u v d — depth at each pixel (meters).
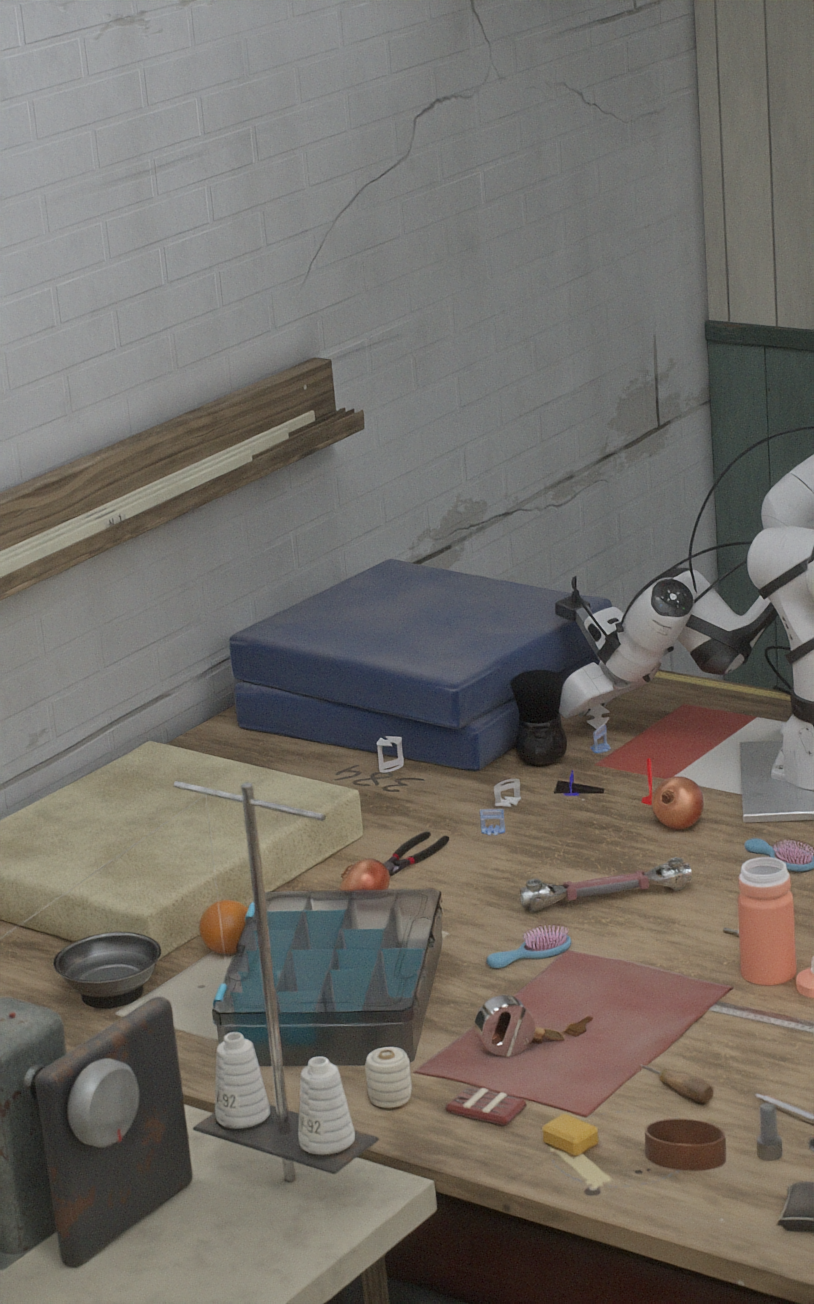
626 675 4.683
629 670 4.672
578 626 4.851
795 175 5.996
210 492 4.799
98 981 3.984
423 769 4.719
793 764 4.500
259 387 4.978
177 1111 3.528
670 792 4.392
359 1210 3.494
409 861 4.378
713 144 6.085
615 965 4.020
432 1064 3.808
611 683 4.716
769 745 4.656
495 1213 4.477
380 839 4.480
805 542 4.389
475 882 4.311
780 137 5.987
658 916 4.156
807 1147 3.542
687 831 4.414
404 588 5.053
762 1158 3.524
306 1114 3.476
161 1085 3.496
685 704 4.881
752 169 6.051
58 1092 3.344
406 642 4.807
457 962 4.075
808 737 4.468
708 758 4.663
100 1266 3.427
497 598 4.967
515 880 4.305
